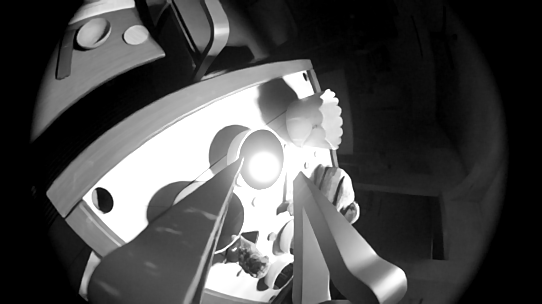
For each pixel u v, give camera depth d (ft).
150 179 0.553
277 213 1.293
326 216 0.166
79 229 0.192
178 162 0.668
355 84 4.335
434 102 6.386
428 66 5.267
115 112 1.428
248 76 0.913
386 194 10.944
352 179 7.393
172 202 0.636
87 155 0.274
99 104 0.988
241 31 1.719
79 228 0.193
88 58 0.399
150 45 0.891
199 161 0.760
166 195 0.613
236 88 0.850
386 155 7.463
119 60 0.686
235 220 0.789
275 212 1.271
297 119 1.221
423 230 6.132
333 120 1.524
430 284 1.309
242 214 0.827
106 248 0.283
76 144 0.881
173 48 2.021
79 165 0.240
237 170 0.196
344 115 3.029
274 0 4.206
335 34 8.078
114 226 0.374
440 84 4.791
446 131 5.160
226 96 0.811
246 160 0.845
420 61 5.573
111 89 1.096
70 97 0.357
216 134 0.835
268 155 0.982
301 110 1.186
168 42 1.901
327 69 4.633
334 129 1.520
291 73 1.310
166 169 0.619
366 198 12.152
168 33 1.834
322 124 1.618
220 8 0.755
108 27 0.402
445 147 4.709
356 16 6.656
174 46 2.024
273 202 1.244
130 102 1.618
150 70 1.227
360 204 11.972
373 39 6.864
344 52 8.890
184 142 0.690
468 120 2.474
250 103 1.019
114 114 1.419
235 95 0.918
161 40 1.777
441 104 5.364
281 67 1.181
